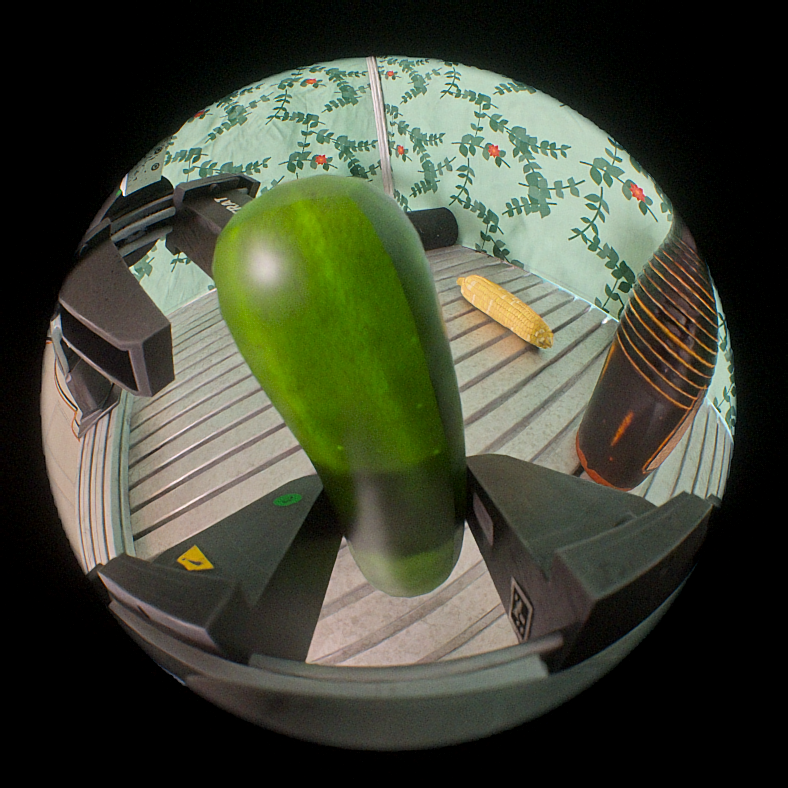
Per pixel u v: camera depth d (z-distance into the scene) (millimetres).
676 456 220
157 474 276
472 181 515
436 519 79
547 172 359
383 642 164
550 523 52
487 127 376
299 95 396
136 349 55
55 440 565
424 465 65
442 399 59
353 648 170
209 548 56
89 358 59
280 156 522
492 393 317
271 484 264
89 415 294
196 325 522
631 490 212
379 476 64
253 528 67
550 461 252
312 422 54
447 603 181
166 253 514
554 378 324
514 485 74
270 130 449
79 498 202
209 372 398
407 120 509
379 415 53
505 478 80
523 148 357
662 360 127
